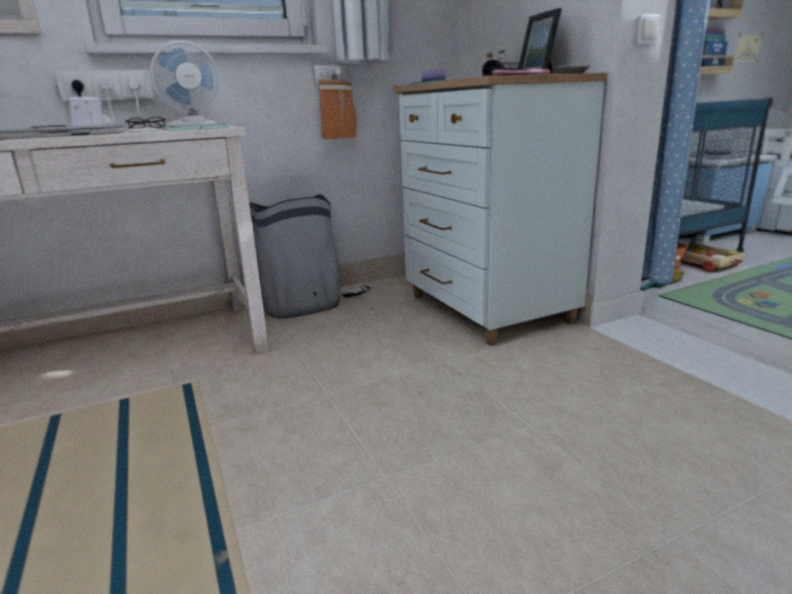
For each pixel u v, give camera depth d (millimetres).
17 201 1824
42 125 1793
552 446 1259
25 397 1592
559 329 1890
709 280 2293
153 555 993
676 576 908
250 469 1226
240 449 1300
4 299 1892
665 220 1880
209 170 1553
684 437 1270
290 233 2014
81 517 1096
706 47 2924
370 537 1018
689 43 1687
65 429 1409
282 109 2113
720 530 998
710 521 1020
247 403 1503
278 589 917
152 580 940
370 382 1587
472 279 1760
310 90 2139
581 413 1384
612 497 1091
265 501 1124
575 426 1331
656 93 1724
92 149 1413
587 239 1815
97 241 1965
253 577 943
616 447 1245
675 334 1804
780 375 1519
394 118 2328
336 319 2069
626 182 1782
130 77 1831
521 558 956
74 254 1945
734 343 1728
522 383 1543
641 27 1608
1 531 1069
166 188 2014
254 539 1026
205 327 2050
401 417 1402
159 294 2112
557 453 1233
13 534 1060
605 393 1472
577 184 1723
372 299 2266
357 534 1026
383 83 2261
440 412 1417
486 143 1544
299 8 2063
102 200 1934
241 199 1629
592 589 891
